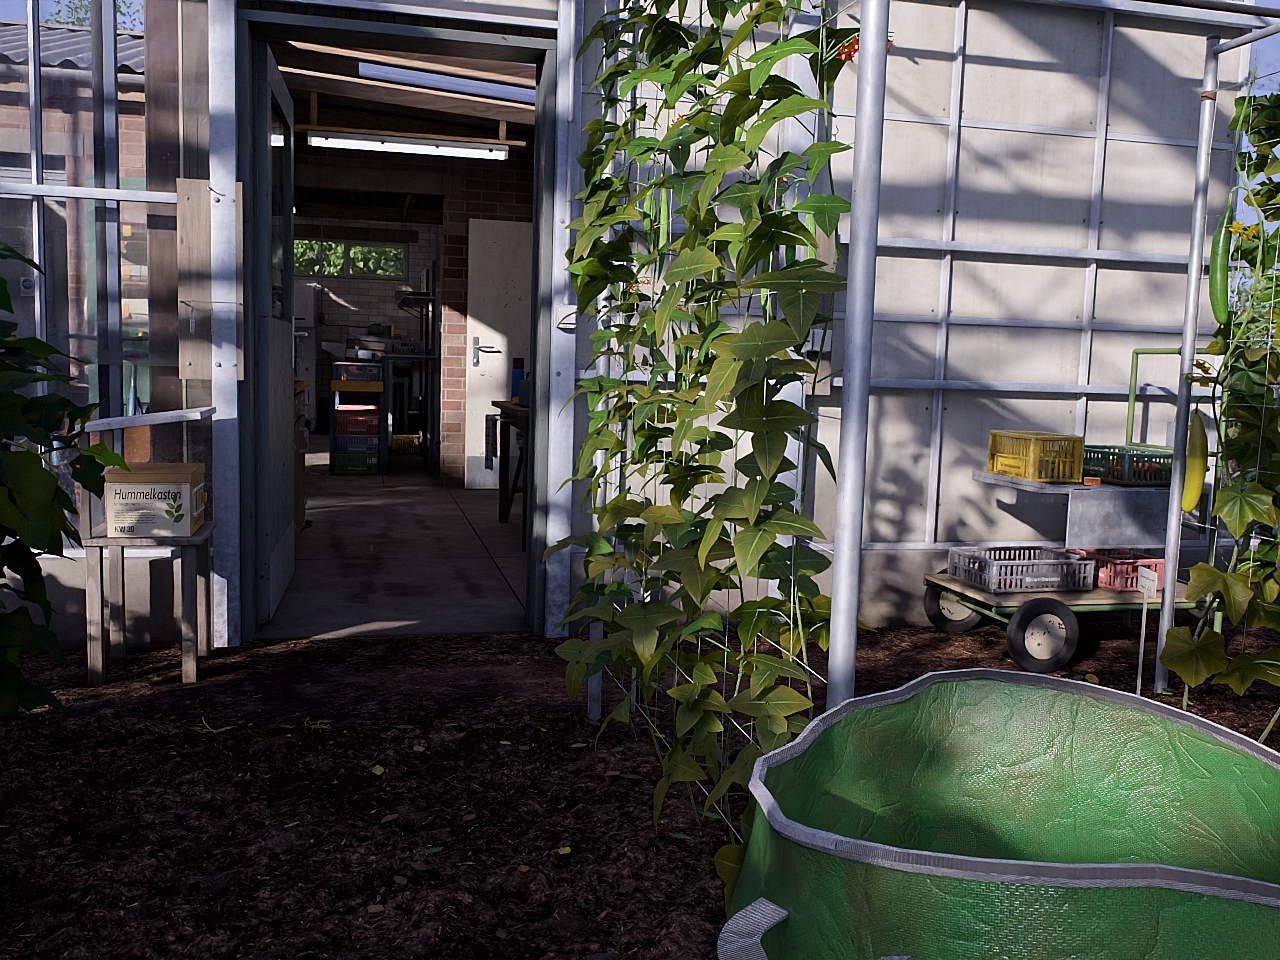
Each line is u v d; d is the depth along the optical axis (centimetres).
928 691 104.1
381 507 749.6
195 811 225.4
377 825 223.1
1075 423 464.2
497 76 651.5
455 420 876.3
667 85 197.9
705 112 179.8
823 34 153.0
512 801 233.4
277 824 222.0
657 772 250.4
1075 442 397.6
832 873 69.3
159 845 210.7
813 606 165.1
